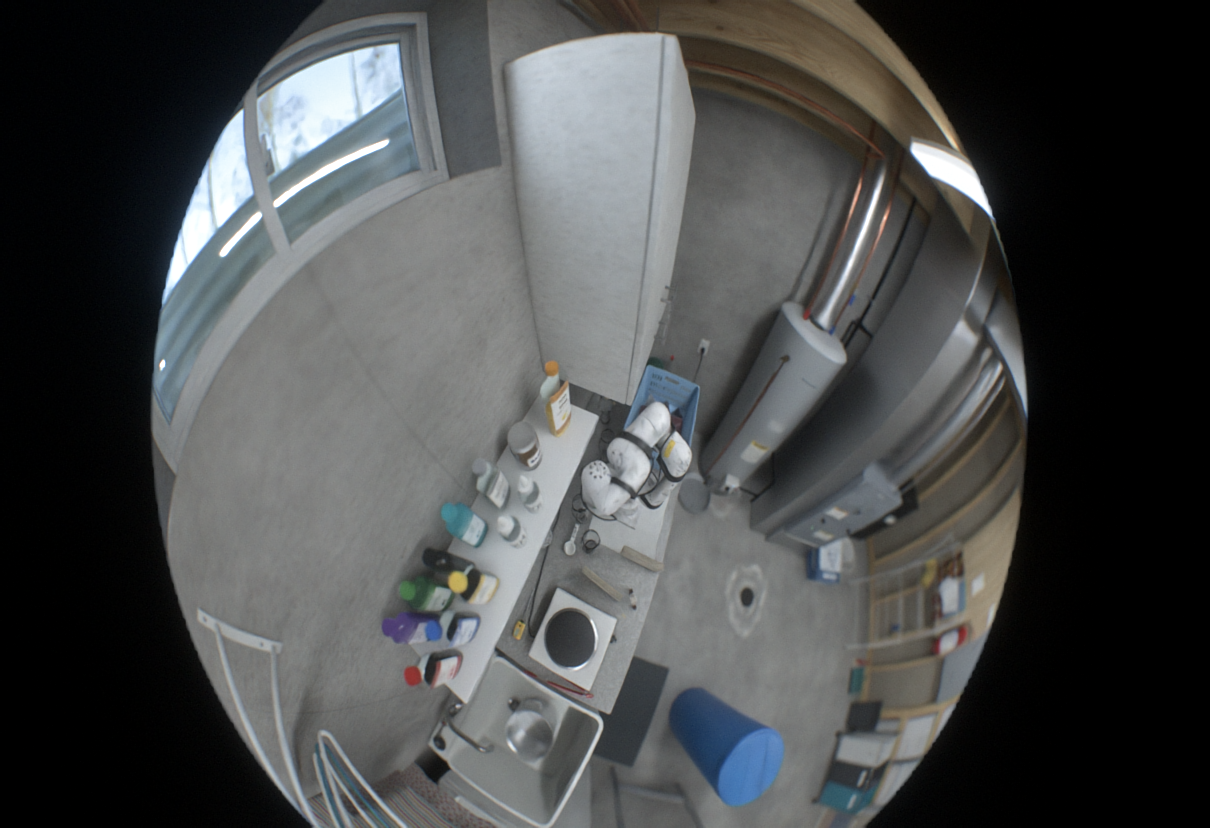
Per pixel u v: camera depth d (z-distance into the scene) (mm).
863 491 774
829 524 1090
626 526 970
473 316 403
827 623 1113
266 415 100
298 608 123
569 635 671
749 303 1258
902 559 821
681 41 375
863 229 431
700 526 1797
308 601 144
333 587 195
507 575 470
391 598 322
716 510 1862
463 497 519
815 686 833
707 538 1736
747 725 514
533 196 367
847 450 815
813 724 627
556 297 522
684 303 1507
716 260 1201
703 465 2000
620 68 167
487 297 421
